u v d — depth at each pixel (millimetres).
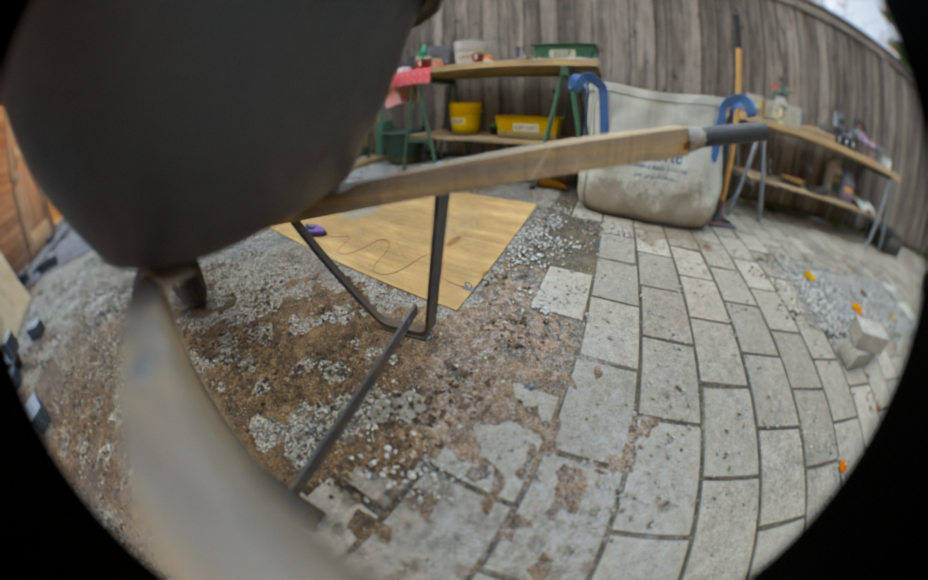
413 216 1310
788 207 1194
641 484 229
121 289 575
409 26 307
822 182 861
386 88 321
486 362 536
